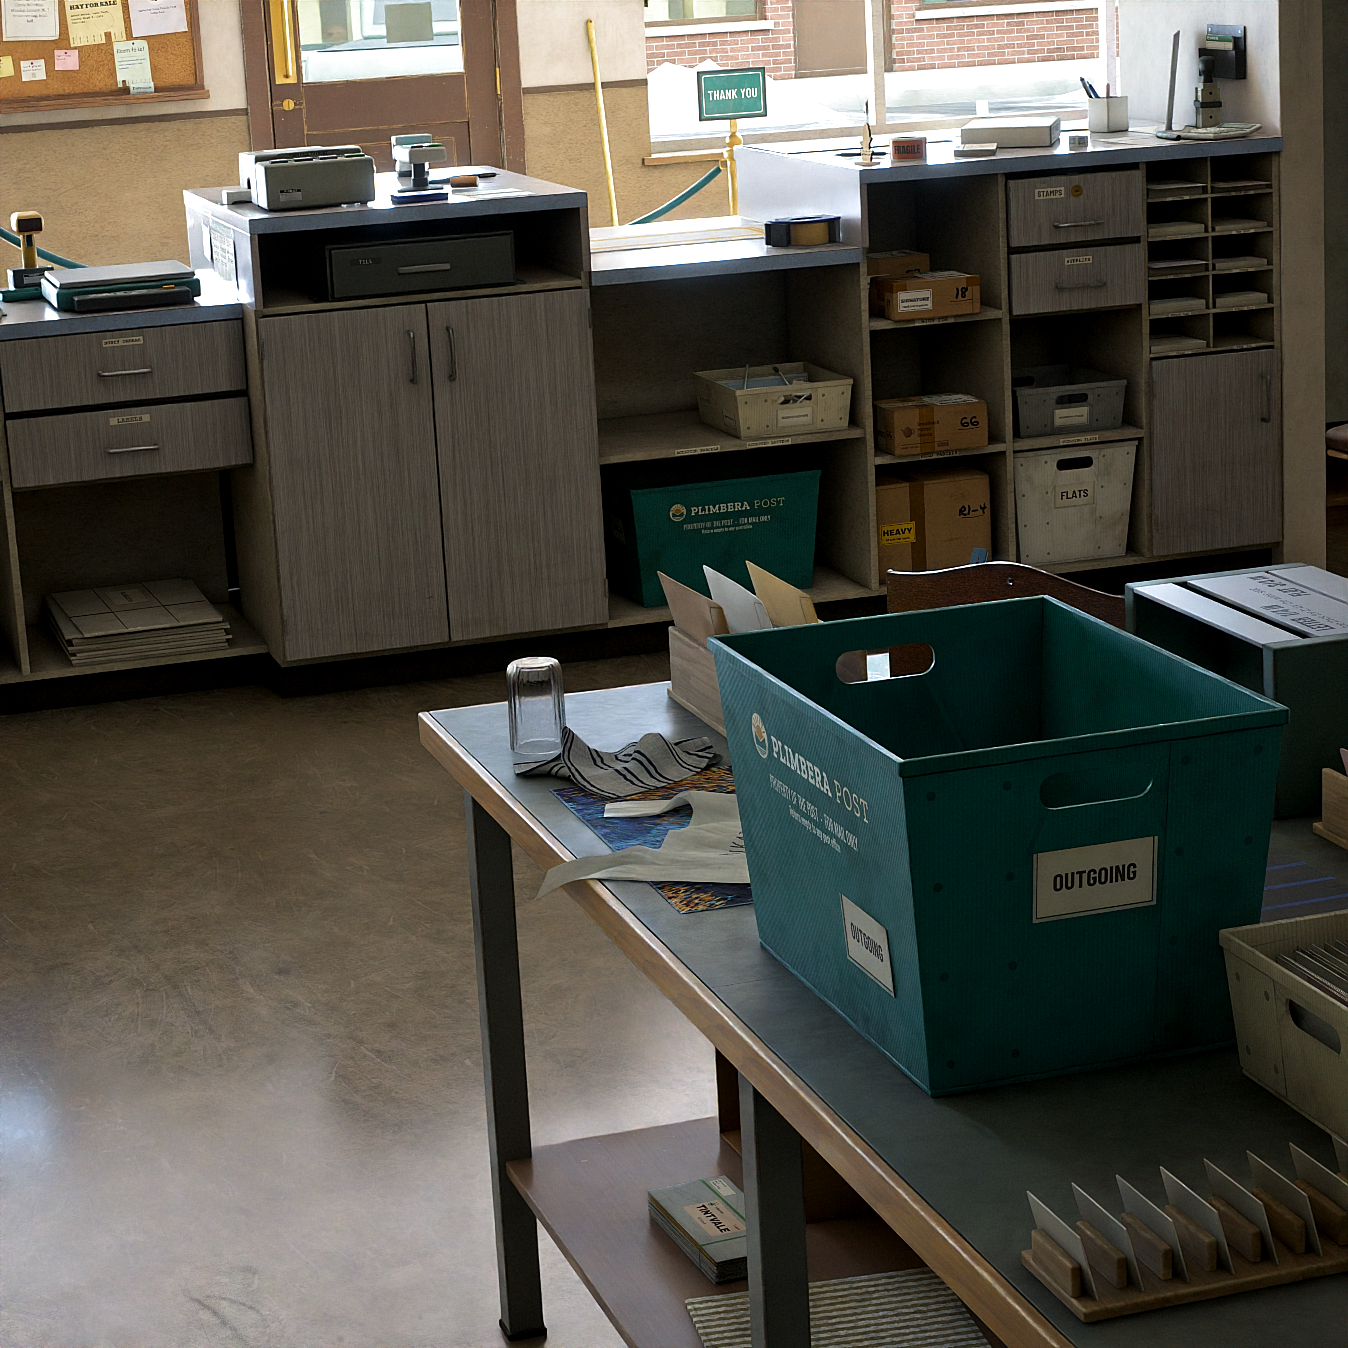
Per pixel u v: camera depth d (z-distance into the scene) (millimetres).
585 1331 3987
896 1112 2518
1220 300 7717
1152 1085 2544
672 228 8008
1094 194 7524
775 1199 2866
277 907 5754
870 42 13271
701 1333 3411
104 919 5737
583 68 12726
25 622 7714
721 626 3614
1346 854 3104
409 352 7110
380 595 7211
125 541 7745
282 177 7059
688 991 2851
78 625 7310
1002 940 2517
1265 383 7768
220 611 7750
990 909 2505
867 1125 2495
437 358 7133
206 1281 4191
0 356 7009
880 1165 2417
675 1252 3628
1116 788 2831
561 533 7309
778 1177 2862
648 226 8087
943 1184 2374
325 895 5809
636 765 3497
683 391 7912
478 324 7144
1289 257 7734
